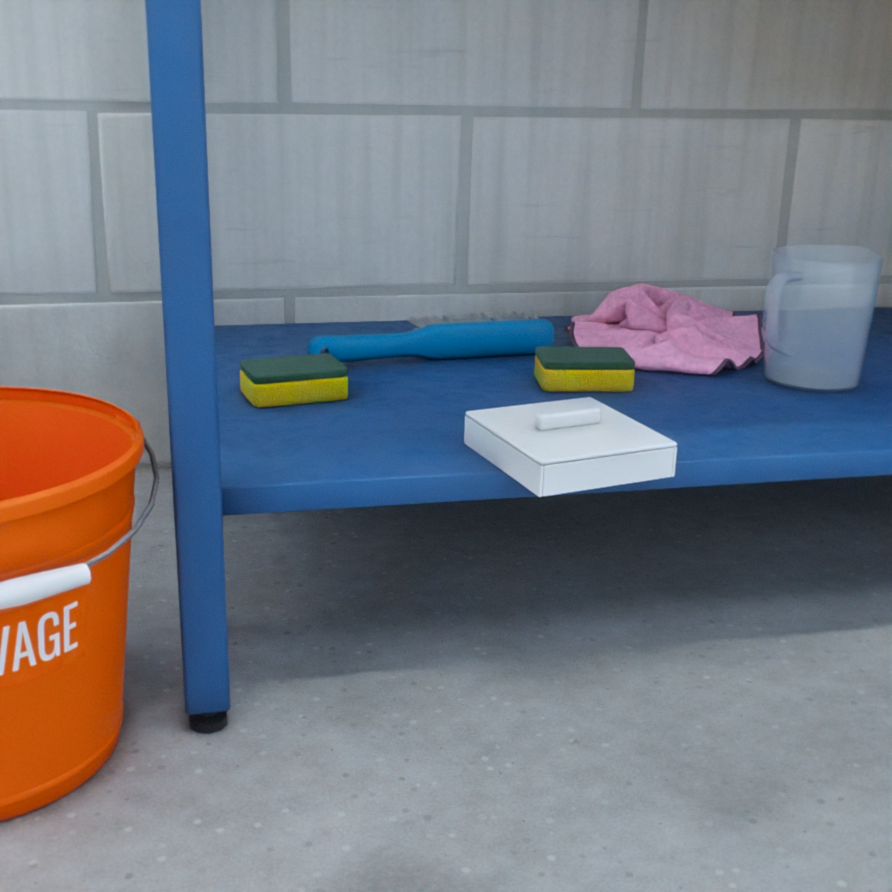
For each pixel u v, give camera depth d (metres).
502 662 1.088
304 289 1.509
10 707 0.818
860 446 1.070
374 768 0.927
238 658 1.083
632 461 0.962
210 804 0.880
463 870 0.817
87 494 0.798
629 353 1.294
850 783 0.924
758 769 0.939
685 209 1.585
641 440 0.978
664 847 0.846
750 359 1.314
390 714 1.001
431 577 1.253
